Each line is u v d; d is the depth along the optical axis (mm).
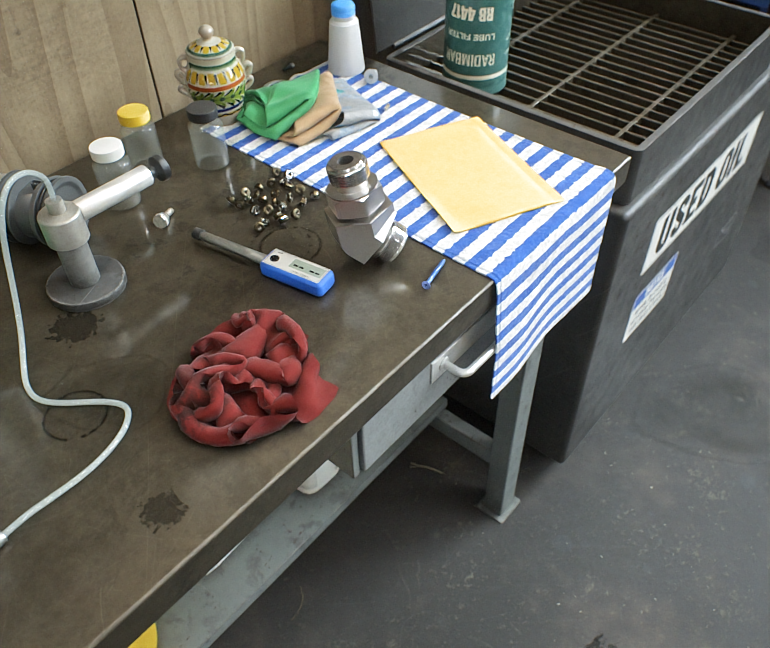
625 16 1607
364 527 1662
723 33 1551
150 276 907
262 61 1333
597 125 1310
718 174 1549
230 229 970
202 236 937
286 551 1387
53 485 700
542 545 1625
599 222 1073
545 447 1692
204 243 950
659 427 1842
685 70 1432
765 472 1745
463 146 1082
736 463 1764
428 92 1214
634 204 1224
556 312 1116
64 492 694
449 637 1490
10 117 1028
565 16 1632
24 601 620
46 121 1071
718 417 1860
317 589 1564
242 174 1058
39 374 798
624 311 1471
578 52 1493
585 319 1383
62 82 1063
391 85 1233
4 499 690
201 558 660
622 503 1695
